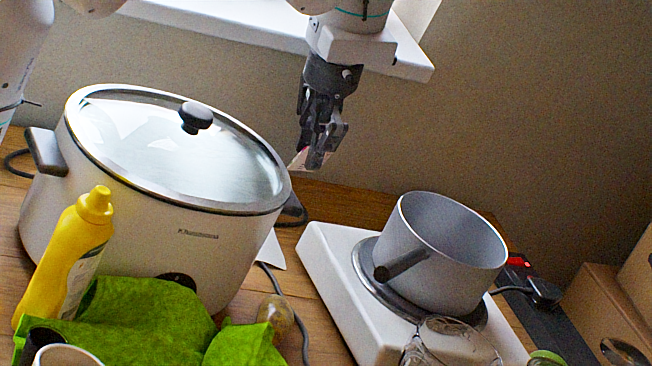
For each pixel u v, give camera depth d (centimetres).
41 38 200.4
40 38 200.1
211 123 204.3
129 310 200.3
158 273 201.1
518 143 273.6
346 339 220.0
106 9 193.7
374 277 203.6
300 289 228.5
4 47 197.4
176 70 241.3
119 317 200.7
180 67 241.3
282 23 237.4
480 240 232.2
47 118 238.5
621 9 264.1
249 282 224.4
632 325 262.4
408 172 268.9
